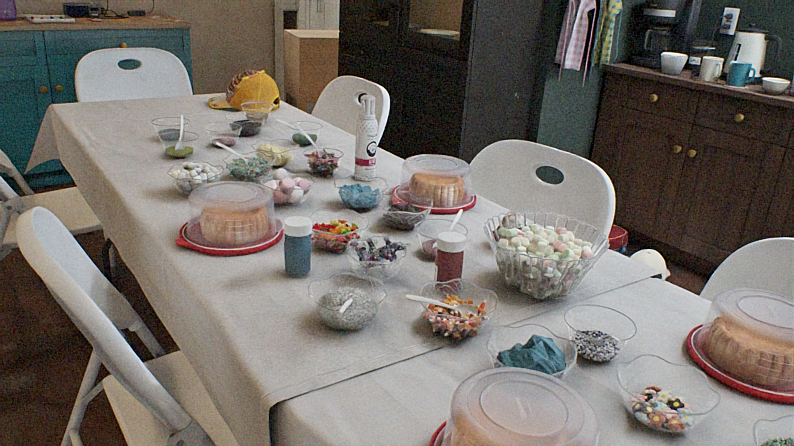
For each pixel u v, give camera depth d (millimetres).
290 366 915
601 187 1557
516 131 3065
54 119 2189
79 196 2291
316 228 1279
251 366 909
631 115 3107
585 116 3229
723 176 2808
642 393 883
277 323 1021
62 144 2142
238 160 1621
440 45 2870
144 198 1479
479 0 2668
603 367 961
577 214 1604
